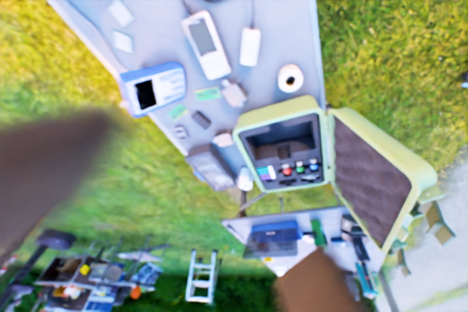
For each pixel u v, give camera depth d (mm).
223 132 561
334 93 1071
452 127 1177
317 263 75
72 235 3366
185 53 420
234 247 3282
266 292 4174
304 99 450
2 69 1115
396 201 301
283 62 419
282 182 631
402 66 936
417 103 1078
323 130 442
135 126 1370
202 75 454
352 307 58
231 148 633
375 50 897
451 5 760
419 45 869
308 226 771
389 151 272
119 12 369
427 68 938
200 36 367
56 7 374
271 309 3971
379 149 279
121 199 2251
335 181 559
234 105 476
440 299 5272
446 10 771
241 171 701
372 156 321
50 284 3297
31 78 1147
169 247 3486
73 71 1081
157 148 1515
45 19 906
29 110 1335
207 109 525
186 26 356
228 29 380
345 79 1009
